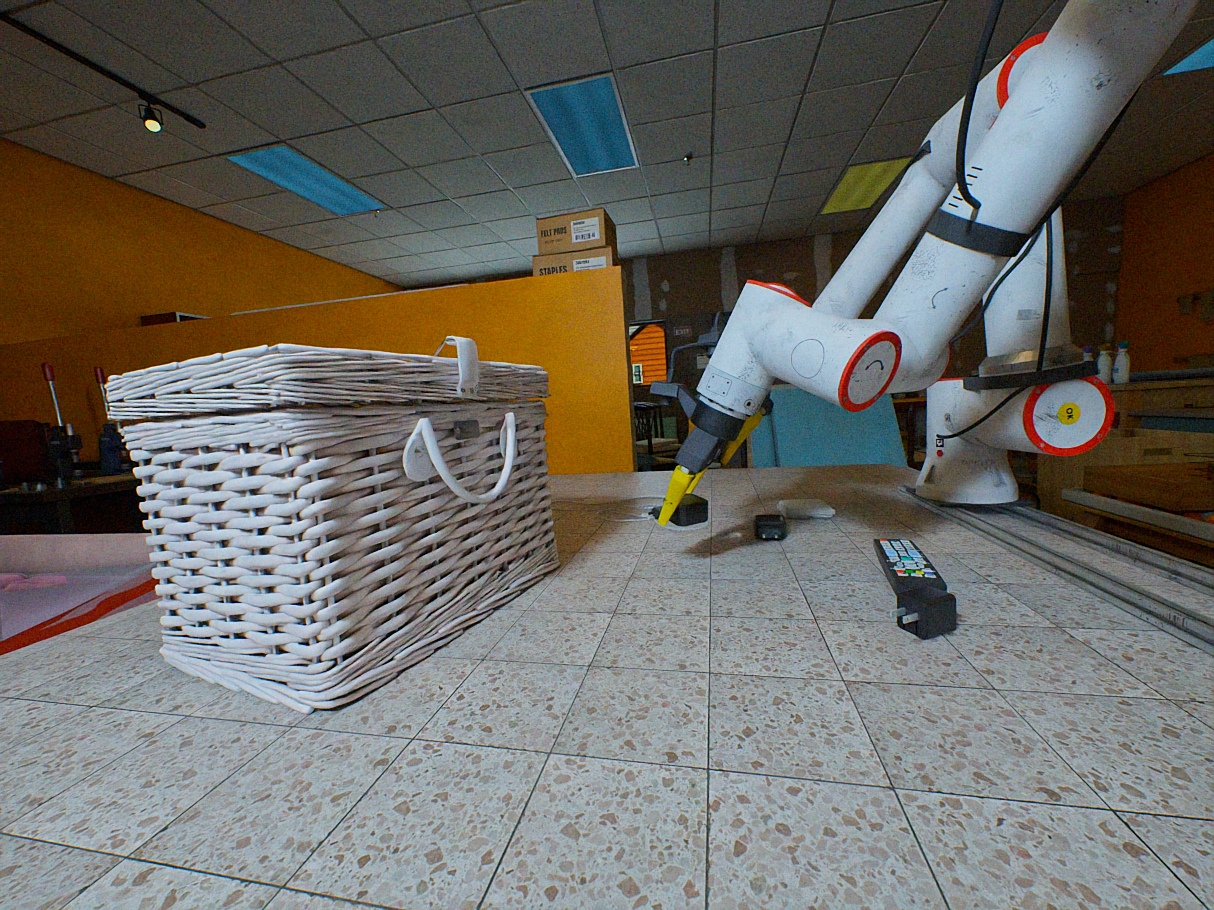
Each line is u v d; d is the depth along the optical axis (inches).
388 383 16.34
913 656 15.71
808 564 24.71
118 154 132.58
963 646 16.10
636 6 94.78
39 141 124.55
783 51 109.97
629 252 248.72
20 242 124.57
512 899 8.75
